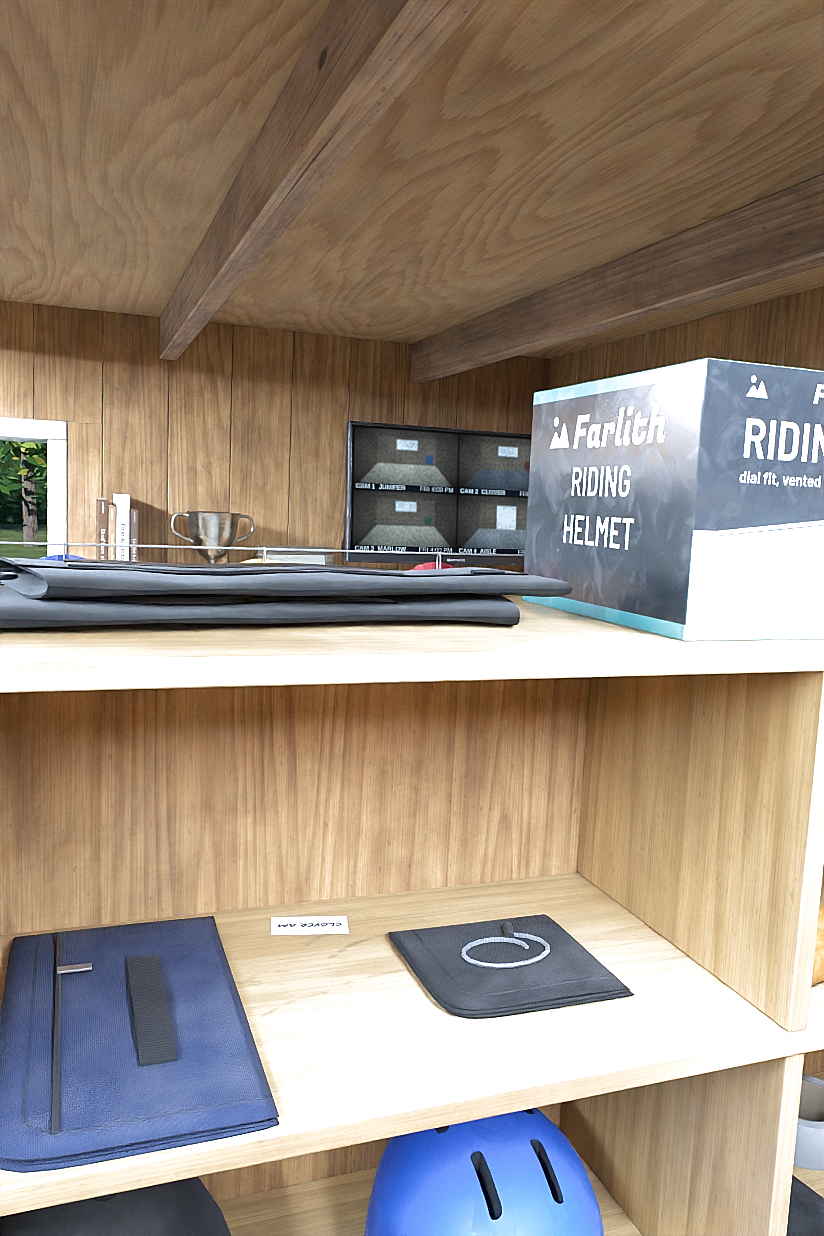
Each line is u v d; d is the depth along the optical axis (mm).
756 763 750
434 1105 614
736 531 677
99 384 2037
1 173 1152
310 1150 586
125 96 910
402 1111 606
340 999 736
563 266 1476
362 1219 905
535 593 721
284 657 540
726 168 1028
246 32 773
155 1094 598
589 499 796
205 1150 562
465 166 1058
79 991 717
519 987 752
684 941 838
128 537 1929
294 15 742
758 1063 748
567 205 1178
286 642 588
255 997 734
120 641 564
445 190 1142
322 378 2202
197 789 863
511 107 896
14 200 1260
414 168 1071
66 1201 537
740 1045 698
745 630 691
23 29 785
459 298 1739
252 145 1023
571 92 857
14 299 1936
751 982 756
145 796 848
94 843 837
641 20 726
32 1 739
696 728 822
